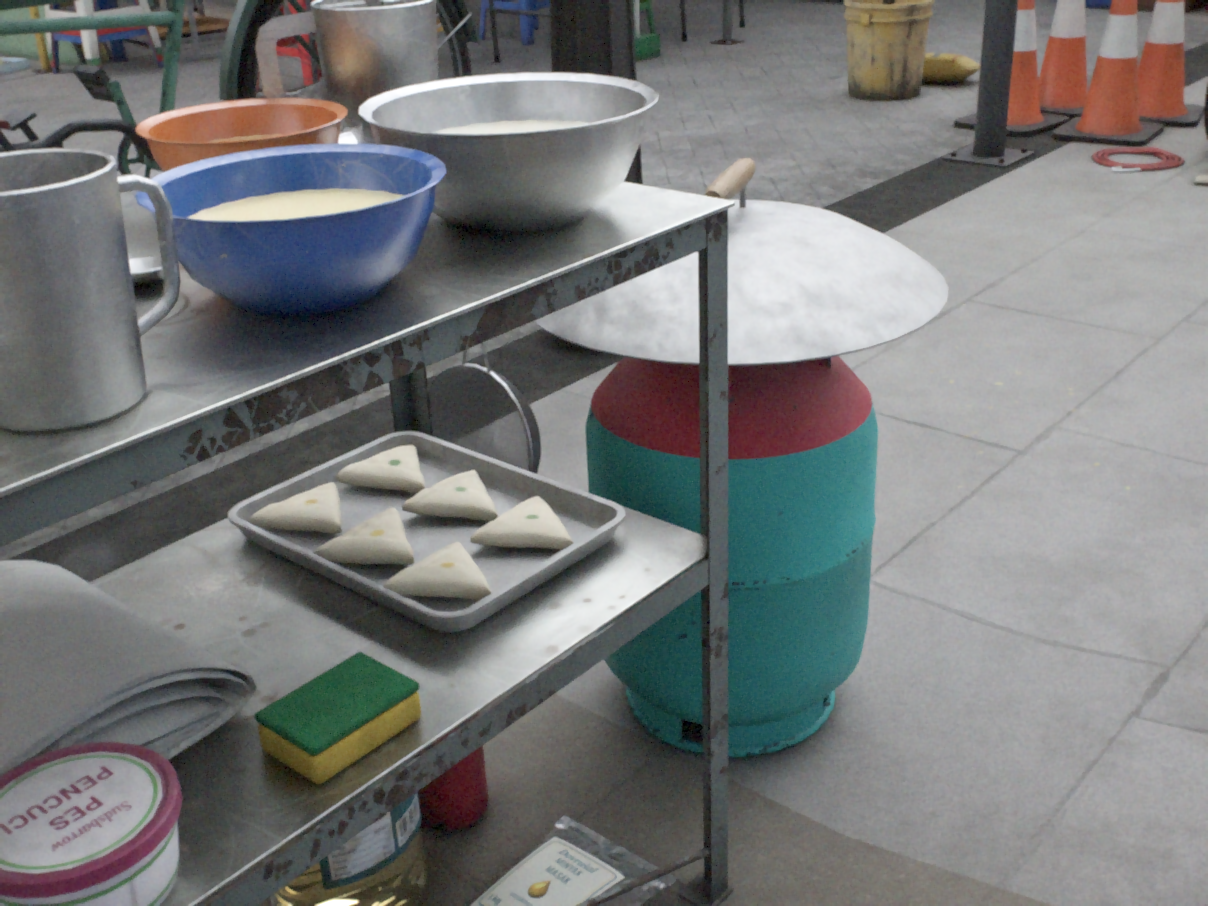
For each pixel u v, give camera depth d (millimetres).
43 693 875
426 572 1083
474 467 1275
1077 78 4405
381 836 1250
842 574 1418
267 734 903
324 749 877
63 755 828
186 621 1074
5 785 805
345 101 1106
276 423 746
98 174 651
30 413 674
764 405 1341
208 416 709
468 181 915
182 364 761
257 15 2973
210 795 881
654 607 1094
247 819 858
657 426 1352
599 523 1182
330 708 908
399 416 1368
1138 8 6385
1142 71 4262
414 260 922
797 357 1204
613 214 1007
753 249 1295
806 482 1337
